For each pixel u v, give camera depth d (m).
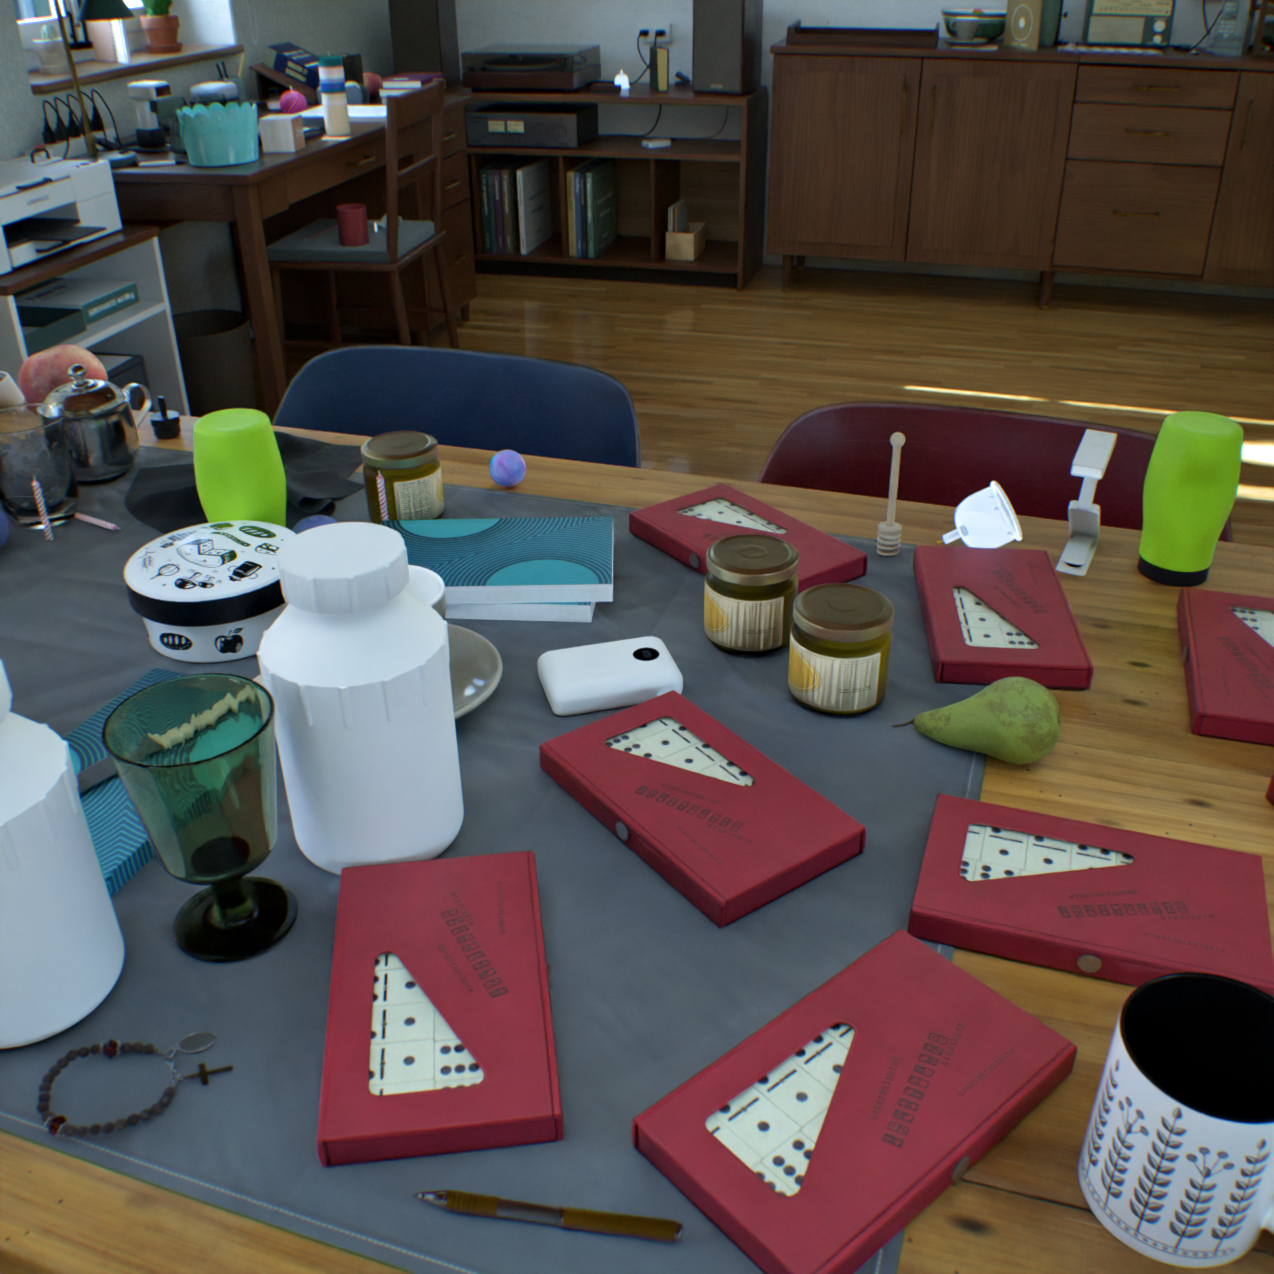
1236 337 4.176
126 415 1.250
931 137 4.204
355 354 1.531
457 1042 0.616
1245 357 3.990
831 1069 0.598
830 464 1.351
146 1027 0.646
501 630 0.998
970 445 1.321
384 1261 0.531
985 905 0.690
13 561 1.116
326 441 1.359
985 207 4.268
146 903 0.728
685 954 0.689
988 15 4.157
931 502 1.352
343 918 0.687
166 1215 0.552
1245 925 0.673
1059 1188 0.559
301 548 0.686
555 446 1.491
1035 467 1.306
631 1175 0.568
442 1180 0.567
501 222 4.833
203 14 3.936
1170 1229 0.514
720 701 0.906
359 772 0.699
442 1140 0.573
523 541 1.065
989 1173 0.567
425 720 0.706
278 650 0.686
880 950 0.661
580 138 4.642
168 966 0.684
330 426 1.554
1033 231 4.265
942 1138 0.558
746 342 4.143
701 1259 0.531
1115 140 4.058
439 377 1.520
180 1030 0.644
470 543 1.063
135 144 3.309
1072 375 3.837
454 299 4.177
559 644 0.978
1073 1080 0.611
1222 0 4.171
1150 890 0.699
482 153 4.679
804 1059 0.604
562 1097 0.607
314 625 0.678
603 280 4.844
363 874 0.718
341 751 0.691
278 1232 0.545
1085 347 4.079
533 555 1.042
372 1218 0.550
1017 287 4.719
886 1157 0.550
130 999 0.663
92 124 3.287
